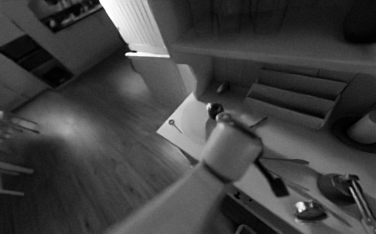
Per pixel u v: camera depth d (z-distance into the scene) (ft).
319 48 0.871
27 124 8.720
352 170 1.323
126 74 9.410
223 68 2.277
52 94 10.518
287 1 1.254
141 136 5.631
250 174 1.518
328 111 1.494
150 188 4.243
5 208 5.289
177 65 3.202
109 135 6.181
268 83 1.924
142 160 4.924
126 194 4.340
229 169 0.631
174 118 2.333
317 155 1.466
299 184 1.360
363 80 1.348
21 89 10.629
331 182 1.174
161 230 0.331
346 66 0.772
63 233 4.166
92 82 10.024
